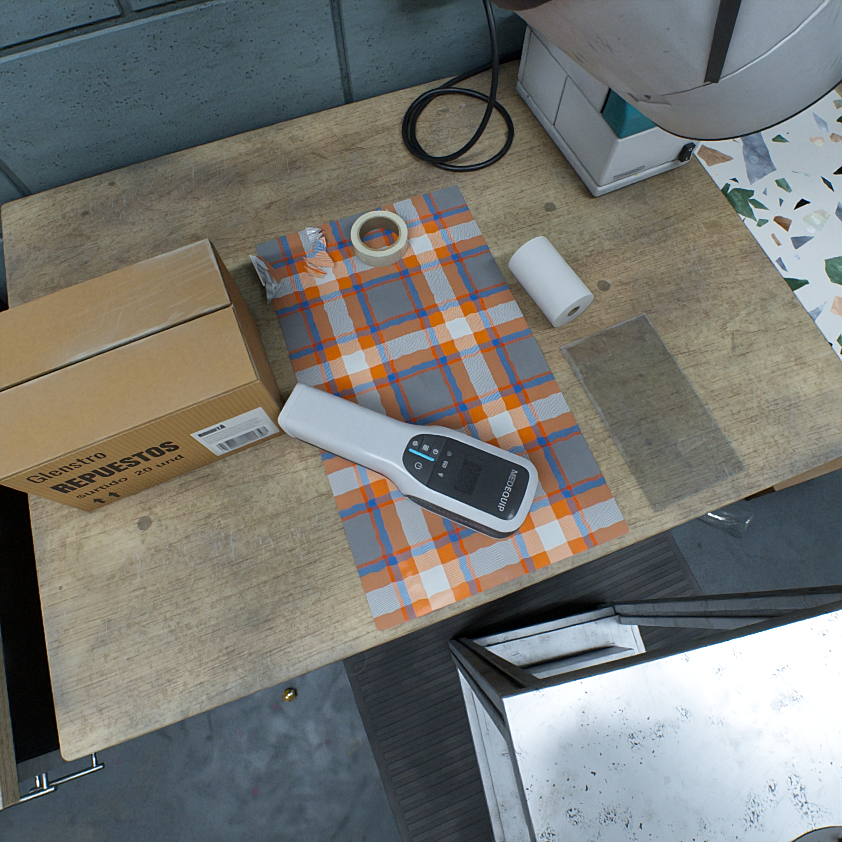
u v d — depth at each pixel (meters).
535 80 0.607
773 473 0.490
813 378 0.523
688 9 0.126
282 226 0.591
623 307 0.552
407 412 0.511
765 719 0.384
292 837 1.091
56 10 0.467
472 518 0.423
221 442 0.466
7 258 0.580
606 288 0.561
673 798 0.367
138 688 0.430
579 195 0.604
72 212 0.602
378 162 0.623
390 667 1.203
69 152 0.590
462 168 0.611
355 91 0.651
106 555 0.468
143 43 0.518
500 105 0.645
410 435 0.441
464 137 0.636
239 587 0.458
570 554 0.465
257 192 0.609
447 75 0.676
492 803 0.992
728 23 0.128
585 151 0.575
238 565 0.465
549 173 0.616
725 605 0.697
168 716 0.423
